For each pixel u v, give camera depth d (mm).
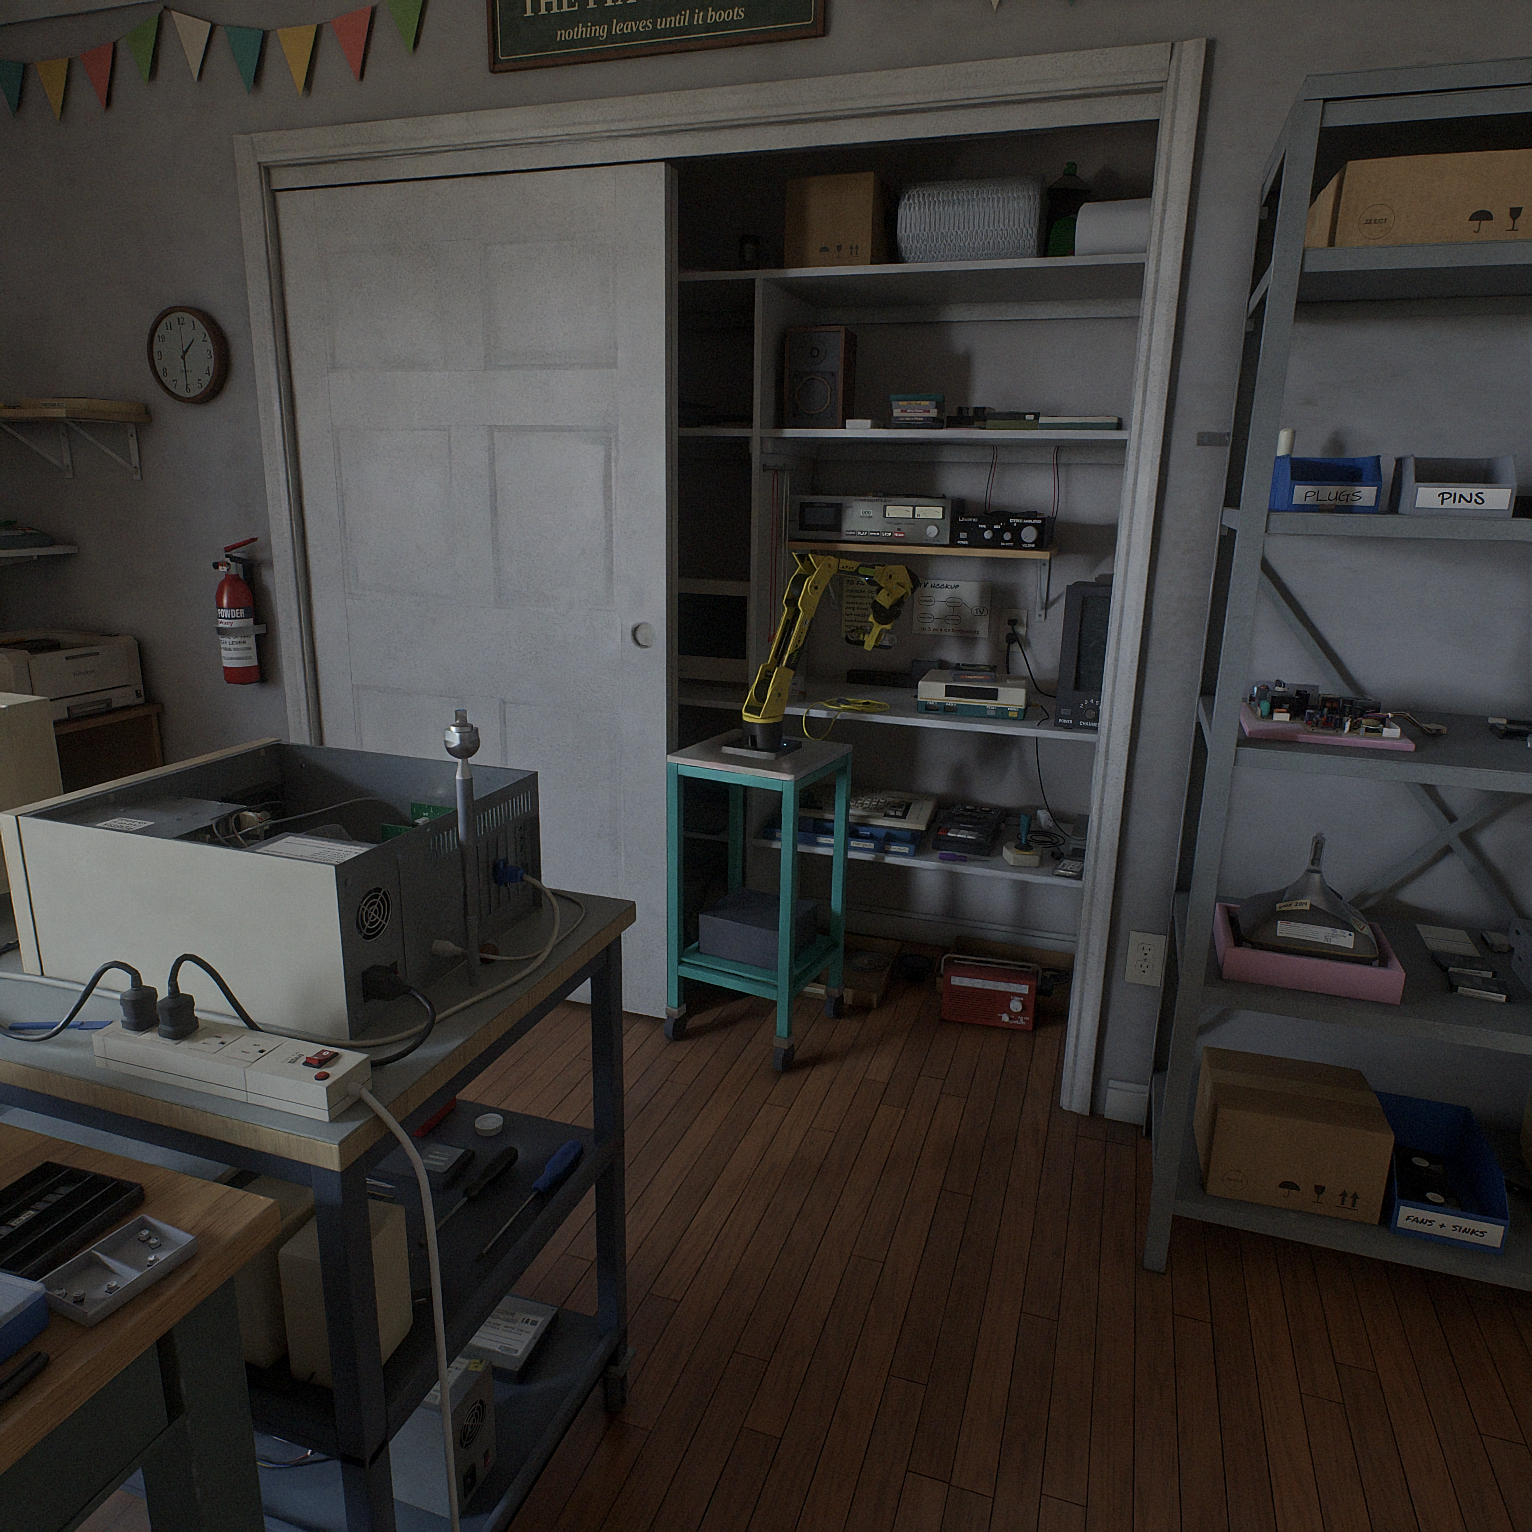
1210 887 1694
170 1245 806
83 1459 745
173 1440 844
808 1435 1542
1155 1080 2208
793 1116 2318
